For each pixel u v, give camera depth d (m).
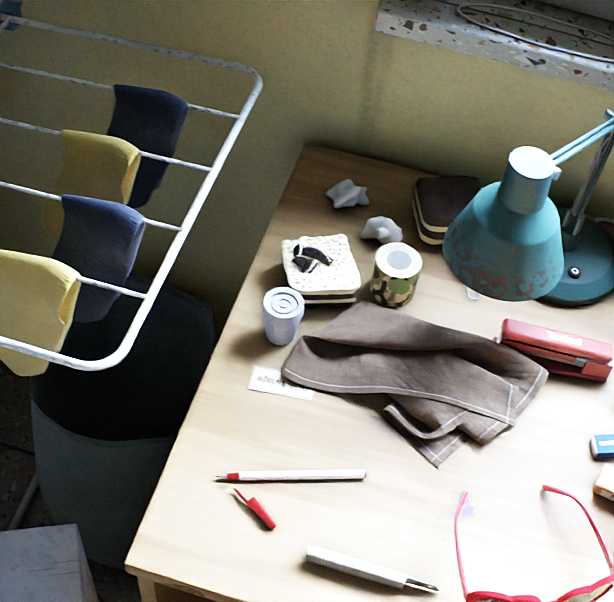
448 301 1.115
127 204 1.153
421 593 0.893
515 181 0.888
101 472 1.363
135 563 0.889
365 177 1.230
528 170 0.882
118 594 1.622
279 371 1.036
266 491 0.948
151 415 1.817
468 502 0.957
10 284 0.889
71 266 0.984
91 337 1.608
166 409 1.803
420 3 1.067
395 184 1.226
